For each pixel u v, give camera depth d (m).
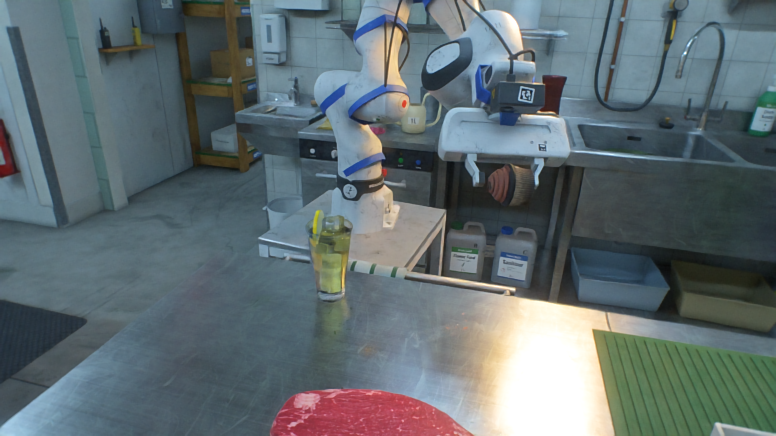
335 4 2.508
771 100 2.104
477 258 2.272
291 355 0.779
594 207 1.933
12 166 2.997
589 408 0.696
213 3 3.731
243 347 0.793
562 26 2.288
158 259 2.826
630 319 0.898
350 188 1.222
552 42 2.323
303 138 2.159
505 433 0.651
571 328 0.868
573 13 2.257
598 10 2.227
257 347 0.794
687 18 2.154
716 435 0.482
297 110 2.675
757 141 2.154
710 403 0.707
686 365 0.778
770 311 1.971
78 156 3.185
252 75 4.353
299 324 0.853
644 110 2.325
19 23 2.703
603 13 2.227
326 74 1.194
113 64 3.361
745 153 2.182
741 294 2.254
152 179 3.877
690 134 2.209
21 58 2.737
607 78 2.325
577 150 1.863
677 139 2.230
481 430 0.654
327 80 1.176
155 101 3.796
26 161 3.014
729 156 1.869
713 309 2.044
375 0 1.131
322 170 2.204
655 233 1.912
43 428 0.634
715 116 2.260
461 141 0.752
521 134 0.764
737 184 1.772
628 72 2.293
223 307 0.892
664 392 0.721
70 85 3.060
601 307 2.158
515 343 0.824
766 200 1.768
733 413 0.688
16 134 2.951
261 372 0.742
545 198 2.621
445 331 0.848
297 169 2.930
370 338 0.824
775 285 2.381
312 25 2.578
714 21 1.991
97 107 3.156
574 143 1.969
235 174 4.203
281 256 1.216
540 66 2.378
